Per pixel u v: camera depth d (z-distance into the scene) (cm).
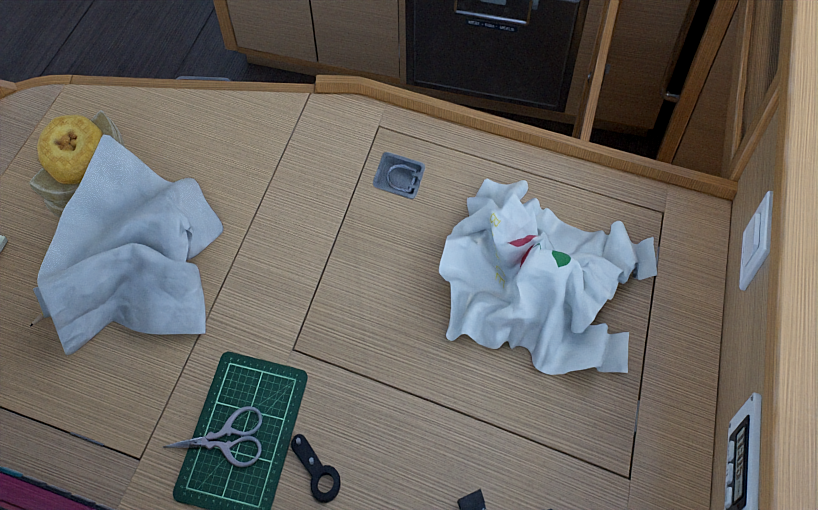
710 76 180.7
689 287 107.5
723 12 167.4
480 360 101.8
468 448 95.8
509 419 97.7
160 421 97.7
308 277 108.2
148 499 92.9
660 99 205.8
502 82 212.0
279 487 93.4
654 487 93.6
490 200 108.9
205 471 94.2
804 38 98.2
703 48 175.4
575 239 110.2
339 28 212.5
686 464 95.1
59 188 106.3
